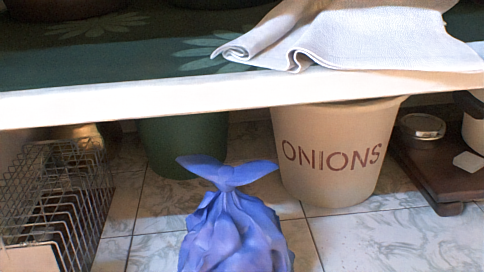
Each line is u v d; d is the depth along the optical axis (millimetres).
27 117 403
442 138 793
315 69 412
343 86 414
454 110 1034
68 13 648
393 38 471
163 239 690
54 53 511
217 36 536
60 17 649
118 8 701
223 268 542
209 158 559
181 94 404
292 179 738
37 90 406
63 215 755
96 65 460
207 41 519
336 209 731
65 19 653
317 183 704
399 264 615
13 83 426
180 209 756
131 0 786
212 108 414
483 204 720
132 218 742
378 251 640
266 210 548
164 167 821
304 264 625
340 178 688
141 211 758
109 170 801
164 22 618
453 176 712
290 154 706
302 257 638
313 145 661
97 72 440
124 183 840
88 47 525
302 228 694
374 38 476
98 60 476
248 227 543
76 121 409
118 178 857
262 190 791
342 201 720
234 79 405
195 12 666
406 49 436
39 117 404
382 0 589
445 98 1069
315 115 626
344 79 411
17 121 404
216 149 826
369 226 689
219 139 821
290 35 508
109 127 876
